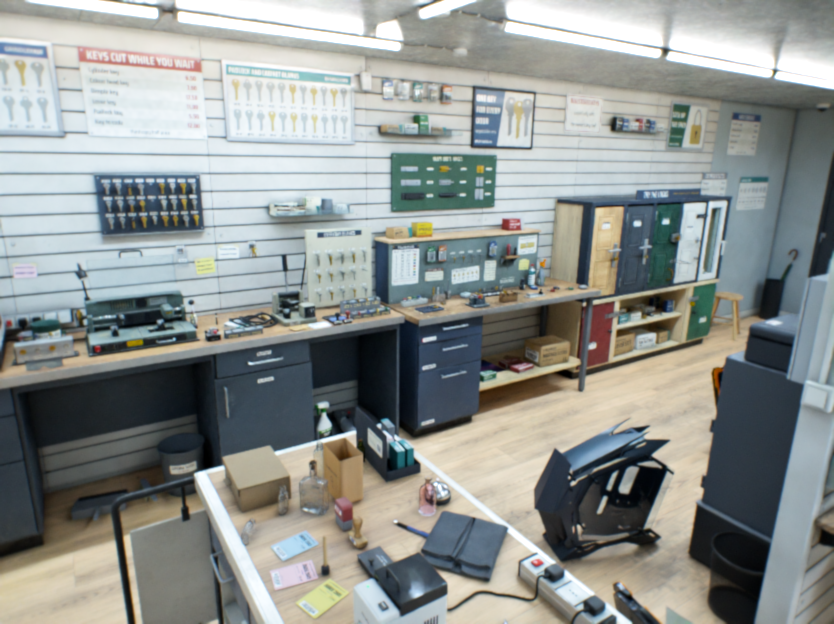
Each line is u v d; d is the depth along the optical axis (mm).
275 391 3097
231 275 3411
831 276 1761
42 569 2553
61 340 2602
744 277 6697
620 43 2957
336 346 3849
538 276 4464
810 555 1987
